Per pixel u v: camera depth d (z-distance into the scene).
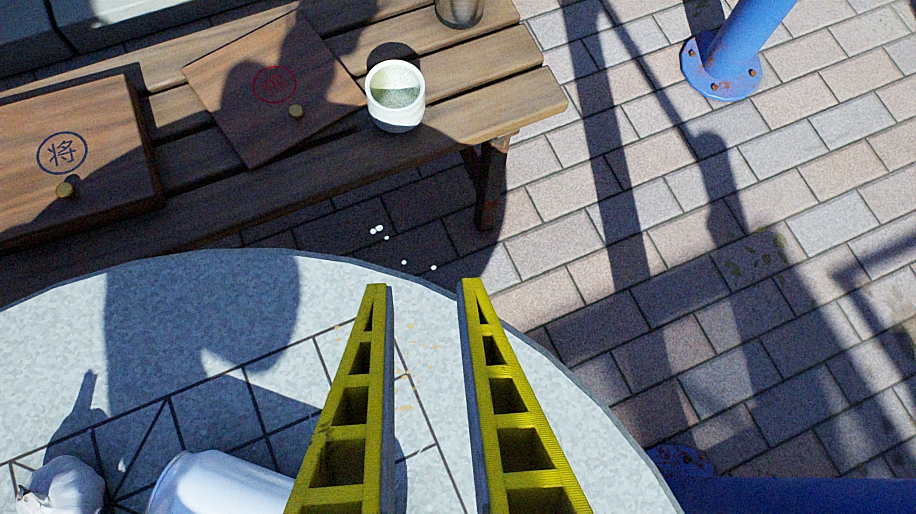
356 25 0.974
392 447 0.105
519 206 1.353
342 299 0.525
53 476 0.432
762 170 1.417
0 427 0.477
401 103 0.916
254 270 0.529
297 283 0.528
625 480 0.491
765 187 1.403
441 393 0.505
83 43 1.382
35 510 0.416
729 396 1.244
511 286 1.293
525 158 1.392
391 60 0.863
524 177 1.376
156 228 0.840
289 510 0.086
